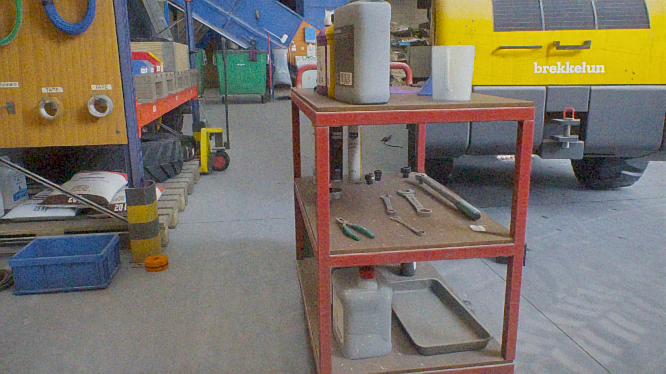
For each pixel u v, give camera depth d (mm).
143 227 2609
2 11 2313
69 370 1737
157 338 1931
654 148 2787
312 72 13160
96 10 2366
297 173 2057
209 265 2618
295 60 13348
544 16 2826
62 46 2381
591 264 2568
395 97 1453
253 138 6927
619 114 2756
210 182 4425
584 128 2827
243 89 12422
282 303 2197
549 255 2692
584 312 2086
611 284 2340
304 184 1952
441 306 1720
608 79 2739
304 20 13367
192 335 1949
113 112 2480
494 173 4629
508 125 2857
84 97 2446
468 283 2369
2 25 2326
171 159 3803
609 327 1968
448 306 1719
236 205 3706
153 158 3688
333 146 1962
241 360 1782
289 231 3125
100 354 1830
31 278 2303
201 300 2235
